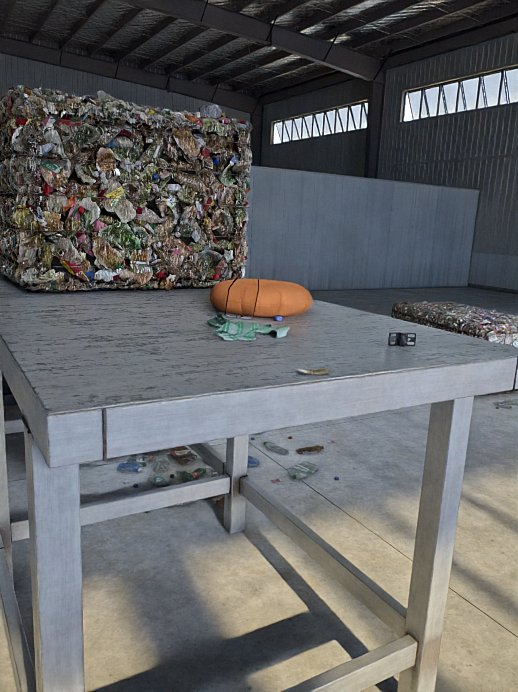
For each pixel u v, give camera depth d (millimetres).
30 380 1170
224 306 2095
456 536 3493
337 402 1319
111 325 1788
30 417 1151
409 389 1435
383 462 4539
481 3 16137
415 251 17701
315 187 15317
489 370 1585
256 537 3374
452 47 18863
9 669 2318
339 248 16165
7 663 2348
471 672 2422
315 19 18730
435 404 1928
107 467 4207
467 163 18947
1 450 2615
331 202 15688
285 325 1788
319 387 1282
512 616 2789
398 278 17576
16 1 19429
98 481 3981
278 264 15235
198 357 1432
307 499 3869
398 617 2236
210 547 3248
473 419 5684
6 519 2694
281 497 3879
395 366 1439
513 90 17817
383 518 3666
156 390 1144
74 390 1118
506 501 3981
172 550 3201
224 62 24339
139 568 3023
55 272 2429
